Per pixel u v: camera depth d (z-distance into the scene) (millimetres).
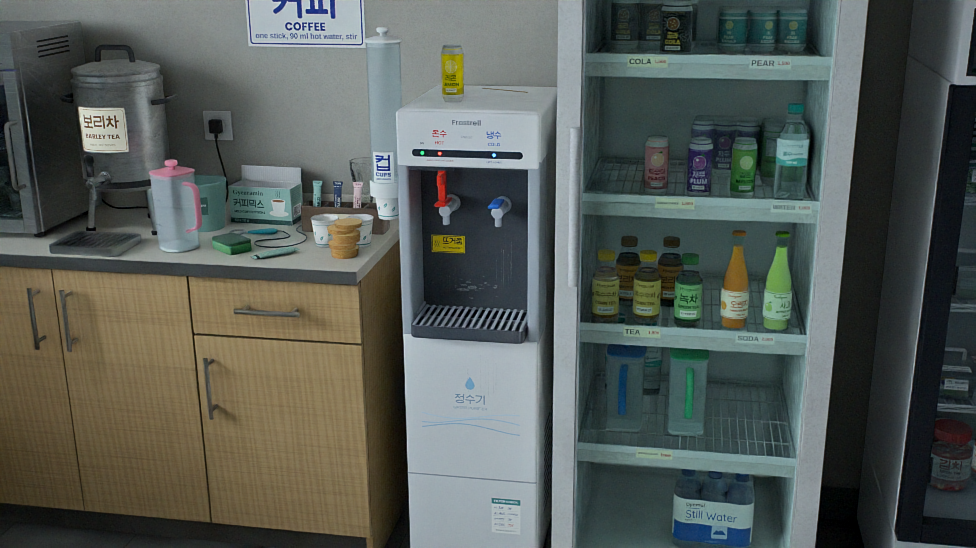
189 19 3224
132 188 3040
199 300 2905
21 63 2930
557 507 2694
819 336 2440
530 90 2938
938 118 2452
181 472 3085
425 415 2898
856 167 3002
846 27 2231
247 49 3219
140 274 2914
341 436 2953
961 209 2400
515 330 2829
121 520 3267
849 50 2243
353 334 2852
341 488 3003
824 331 2434
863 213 3036
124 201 3428
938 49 2486
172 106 3318
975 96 2323
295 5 3149
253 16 3182
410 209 2743
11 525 3323
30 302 2950
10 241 3062
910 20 2862
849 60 2249
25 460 3172
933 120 2501
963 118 2341
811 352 2454
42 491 3195
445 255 2887
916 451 2588
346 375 2893
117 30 3276
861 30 2227
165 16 3234
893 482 2746
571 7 2319
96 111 2965
